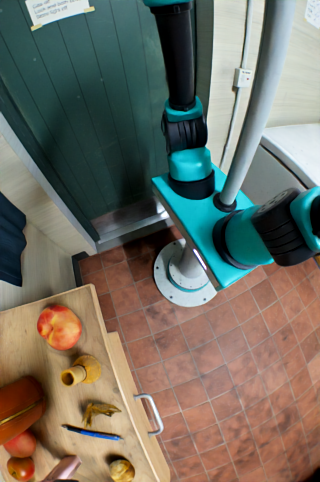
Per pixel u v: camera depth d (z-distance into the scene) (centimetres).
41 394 25.1
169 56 24.0
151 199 134.2
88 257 146.0
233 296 110.3
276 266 112.6
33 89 48.1
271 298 102.5
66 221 100.3
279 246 25.7
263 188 82.8
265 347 87.0
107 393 25.7
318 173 49.7
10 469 11.2
